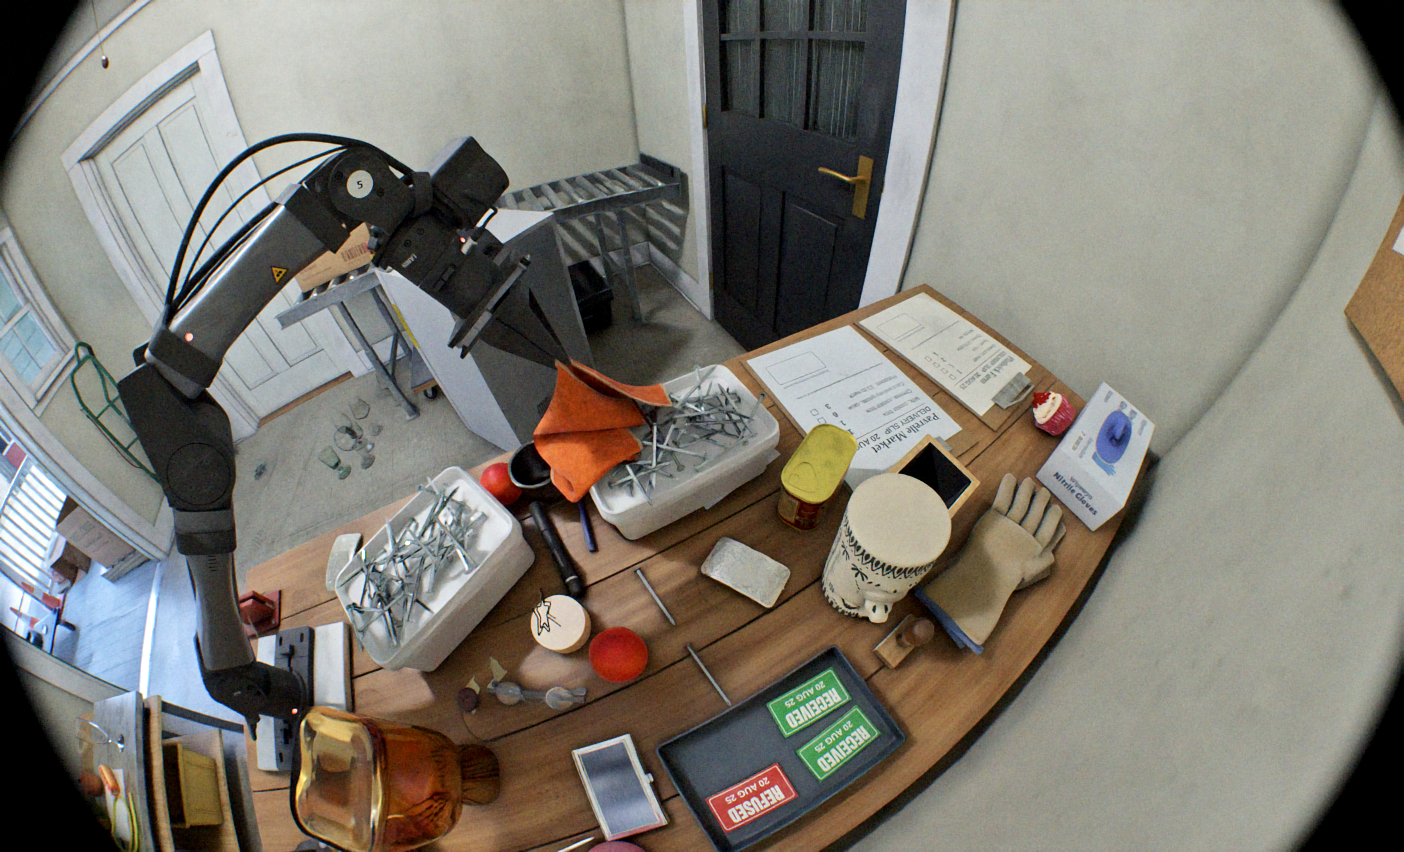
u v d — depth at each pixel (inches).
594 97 70.64
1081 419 18.05
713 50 46.08
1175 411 17.80
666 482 17.01
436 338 45.66
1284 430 5.89
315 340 71.25
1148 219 15.77
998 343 26.69
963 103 23.88
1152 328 18.11
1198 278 13.93
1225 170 9.68
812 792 10.31
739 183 56.99
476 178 11.68
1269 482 5.70
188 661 27.79
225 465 6.86
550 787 10.48
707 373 19.70
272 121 38.15
